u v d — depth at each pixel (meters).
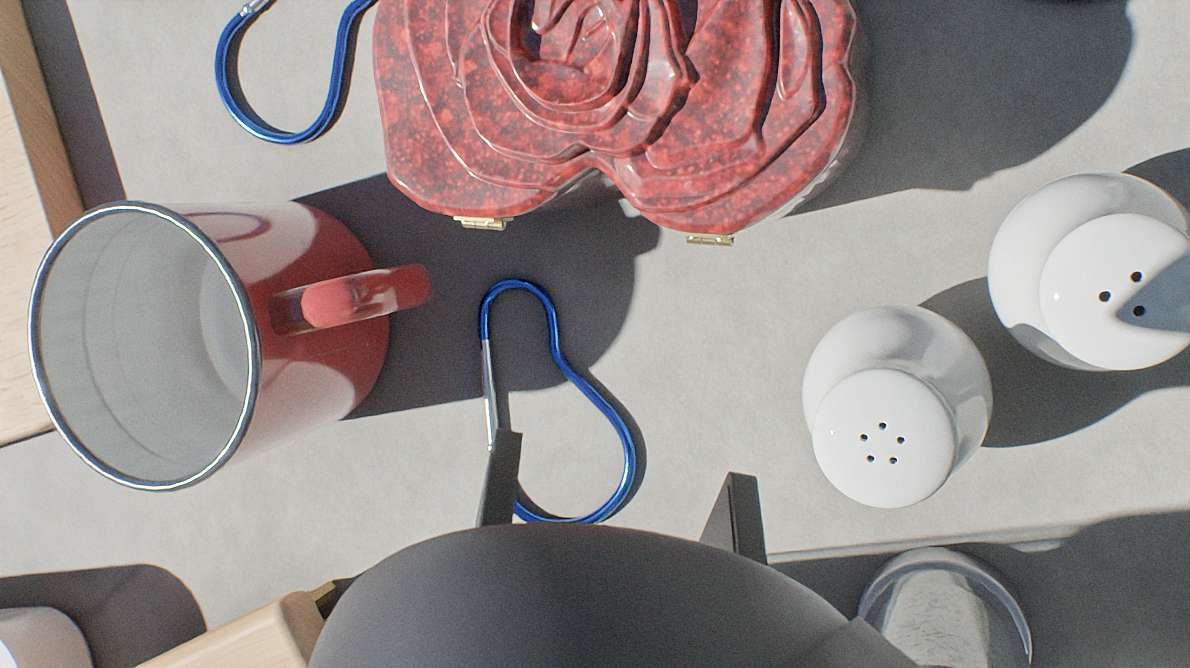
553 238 0.333
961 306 0.292
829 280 0.304
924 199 0.292
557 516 0.345
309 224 0.333
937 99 0.288
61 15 0.391
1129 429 0.282
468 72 0.260
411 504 0.364
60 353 0.317
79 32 0.389
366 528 0.372
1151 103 0.270
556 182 0.261
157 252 0.343
